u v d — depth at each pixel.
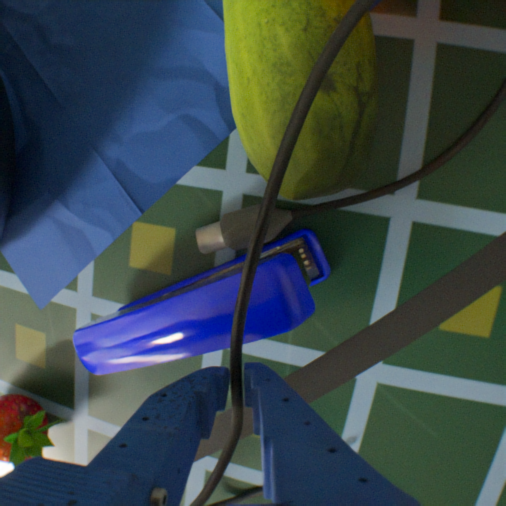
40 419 0.199
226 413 0.183
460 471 0.154
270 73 0.114
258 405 0.102
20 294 0.210
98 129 0.184
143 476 0.071
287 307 0.117
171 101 0.172
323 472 0.068
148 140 0.177
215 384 0.110
